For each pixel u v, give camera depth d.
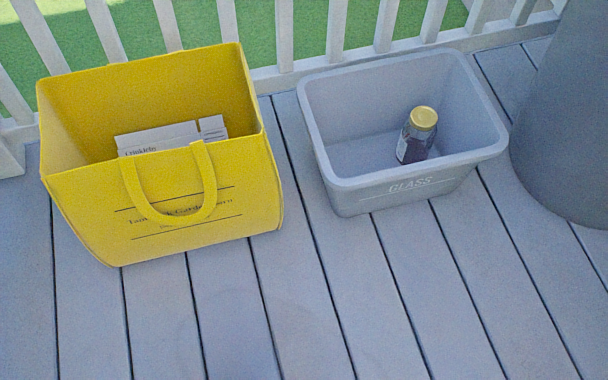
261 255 1.273
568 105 1.090
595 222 1.268
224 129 1.275
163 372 1.144
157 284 1.240
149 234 1.138
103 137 1.225
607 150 1.067
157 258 1.271
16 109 1.228
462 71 1.243
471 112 1.235
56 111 1.102
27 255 1.278
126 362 1.155
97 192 0.983
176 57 1.059
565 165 1.182
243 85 1.191
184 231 1.165
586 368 1.141
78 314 1.207
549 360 1.150
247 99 1.238
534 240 1.286
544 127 1.193
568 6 1.081
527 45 1.594
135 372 1.144
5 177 1.375
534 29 1.450
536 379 1.131
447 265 1.257
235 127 1.317
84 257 1.274
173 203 1.066
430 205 1.352
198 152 0.961
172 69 1.086
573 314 1.198
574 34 1.025
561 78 1.091
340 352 1.161
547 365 1.145
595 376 1.133
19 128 1.278
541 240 1.286
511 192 1.351
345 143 1.423
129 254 1.196
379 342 1.171
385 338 1.175
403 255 1.270
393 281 1.240
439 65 1.289
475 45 1.444
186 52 1.052
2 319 1.203
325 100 1.286
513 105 1.486
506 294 1.222
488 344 1.167
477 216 1.319
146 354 1.162
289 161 1.472
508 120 1.461
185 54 1.057
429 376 1.159
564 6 1.407
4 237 1.302
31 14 1.033
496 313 1.201
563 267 1.252
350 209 1.266
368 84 1.280
